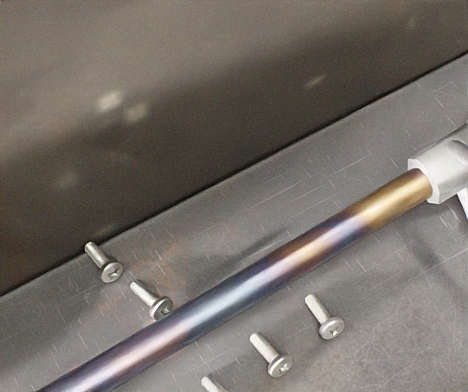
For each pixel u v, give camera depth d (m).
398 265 0.414
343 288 0.409
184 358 0.397
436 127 0.447
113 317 0.407
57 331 0.405
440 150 0.412
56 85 0.352
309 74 0.423
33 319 0.408
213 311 0.389
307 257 0.398
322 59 0.423
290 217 0.427
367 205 0.406
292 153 0.443
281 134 0.445
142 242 0.424
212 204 0.432
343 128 0.449
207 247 0.421
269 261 0.396
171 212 0.431
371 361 0.393
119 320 0.406
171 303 0.403
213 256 0.419
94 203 0.410
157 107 0.387
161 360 0.388
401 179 0.411
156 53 0.367
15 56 0.332
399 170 0.437
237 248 0.421
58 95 0.356
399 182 0.410
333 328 0.393
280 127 0.441
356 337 0.398
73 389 0.375
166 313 0.403
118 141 0.392
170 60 0.374
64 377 0.380
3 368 0.397
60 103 0.359
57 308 0.410
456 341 0.396
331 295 0.408
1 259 0.404
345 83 0.442
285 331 0.401
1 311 0.410
